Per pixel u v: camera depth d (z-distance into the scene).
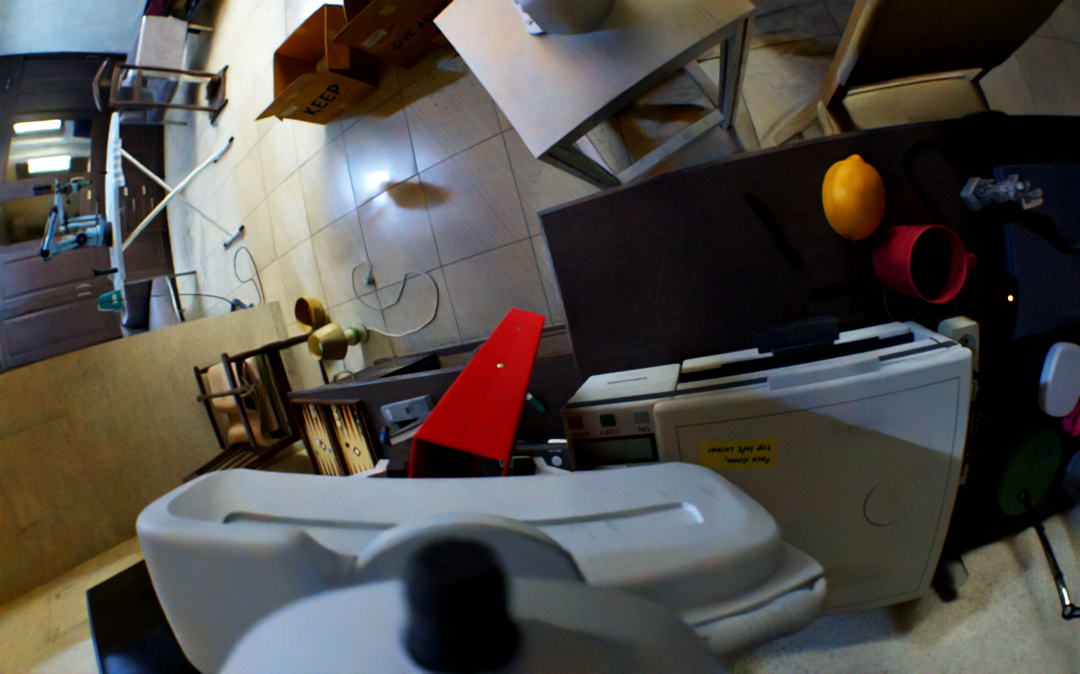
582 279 0.523
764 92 0.915
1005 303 0.270
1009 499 0.270
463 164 1.384
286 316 2.088
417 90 1.393
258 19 1.773
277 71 1.370
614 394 0.429
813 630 0.385
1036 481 0.237
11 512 0.512
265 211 1.999
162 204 1.704
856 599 0.295
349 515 0.101
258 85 1.853
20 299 1.419
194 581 0.058
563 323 1.362
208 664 0.057
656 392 0.397
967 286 0.299
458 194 1.421
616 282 0.504
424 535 0.076
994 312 0.282
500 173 1.332
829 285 0.390
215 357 1.684
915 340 0.311
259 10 1.757
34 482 0.674
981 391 0.266
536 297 1.382
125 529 1.035
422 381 0.957
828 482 0.298
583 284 0.524
